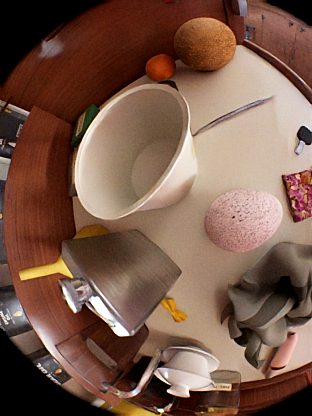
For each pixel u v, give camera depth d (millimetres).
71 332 112
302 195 110
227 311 107
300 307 77
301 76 408
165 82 162
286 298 86
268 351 99
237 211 87
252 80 136
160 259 140
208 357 115
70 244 75
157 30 107
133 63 181
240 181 141
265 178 132
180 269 152
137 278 93
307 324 87
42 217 159
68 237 208
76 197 238
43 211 164
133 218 181
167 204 136
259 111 134
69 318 128
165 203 124
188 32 75
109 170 144
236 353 117
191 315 146
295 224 117
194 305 147
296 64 358
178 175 89
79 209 231
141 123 135
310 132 106
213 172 151
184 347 122
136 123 133
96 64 142
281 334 74
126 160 168
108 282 71
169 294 158
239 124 143
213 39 80
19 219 109
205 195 152
